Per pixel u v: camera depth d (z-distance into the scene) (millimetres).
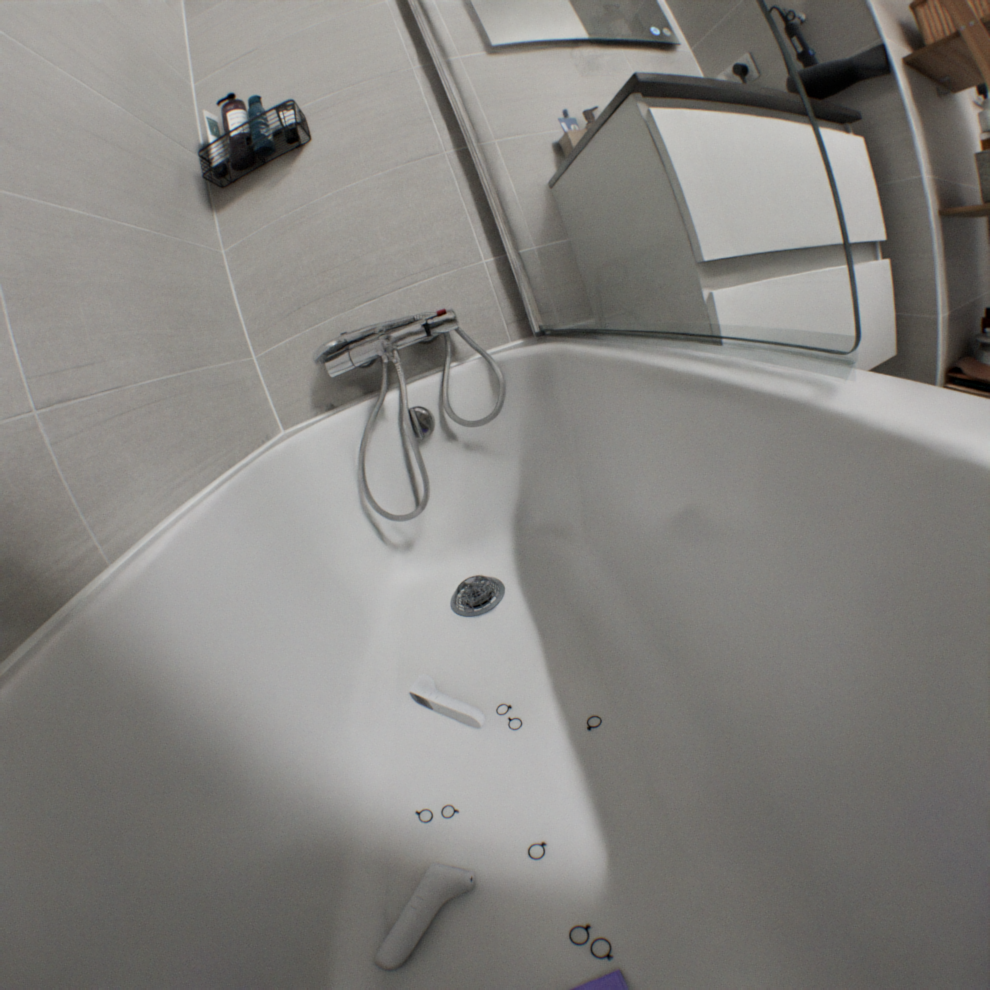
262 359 765
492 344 836
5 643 104
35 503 176
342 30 510
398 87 603
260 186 632
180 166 476
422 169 689
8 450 153
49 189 181
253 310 726
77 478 238
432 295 785
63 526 204
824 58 318
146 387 388
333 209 688
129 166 325
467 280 786
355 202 691
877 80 256
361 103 605
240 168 577
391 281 763
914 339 461
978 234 337
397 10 510
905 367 508
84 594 204
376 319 783
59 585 179
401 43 554
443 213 731
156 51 314
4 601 116
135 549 299
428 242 747
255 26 447
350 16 495
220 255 653
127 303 354
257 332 743
